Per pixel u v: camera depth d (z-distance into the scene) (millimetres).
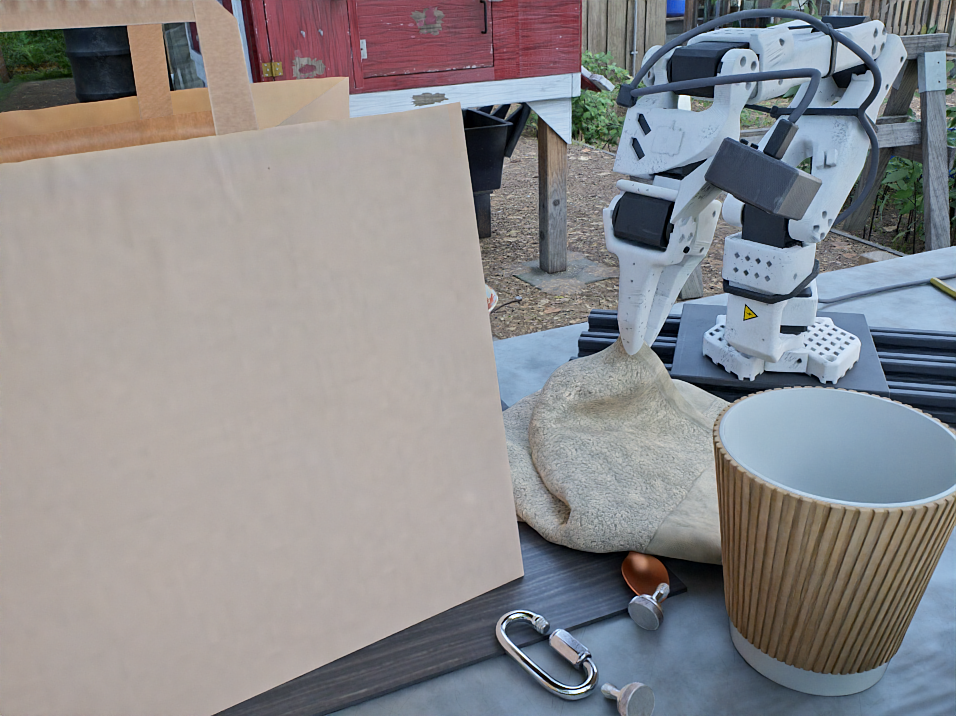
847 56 495
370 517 398
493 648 401
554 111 3206
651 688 379
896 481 386
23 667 331
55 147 423
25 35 15865
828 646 351
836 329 630
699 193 430
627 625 416
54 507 330
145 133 447
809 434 404
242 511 368
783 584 346
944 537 328
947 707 361
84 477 334
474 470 425
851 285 829
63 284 322
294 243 364
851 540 318
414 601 416
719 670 386
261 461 370
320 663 394
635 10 8979
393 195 389
